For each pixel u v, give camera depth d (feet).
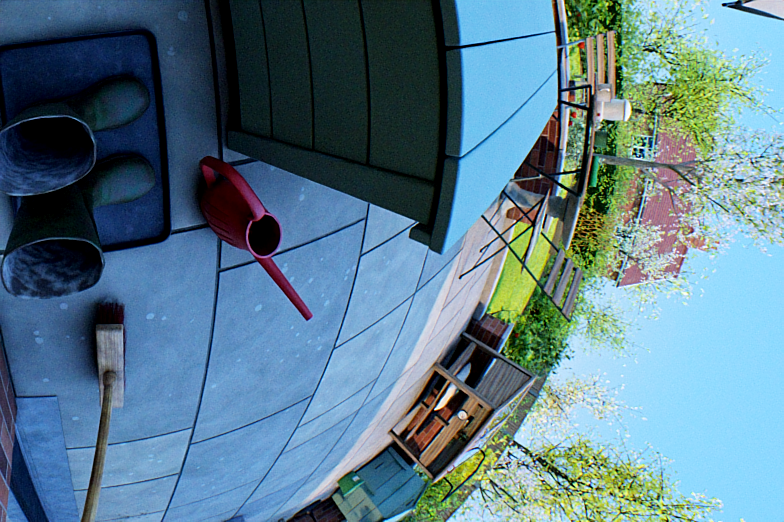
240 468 2.358
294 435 2.356
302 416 2.372
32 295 1.150
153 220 2.340
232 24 2.181
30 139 2.080
